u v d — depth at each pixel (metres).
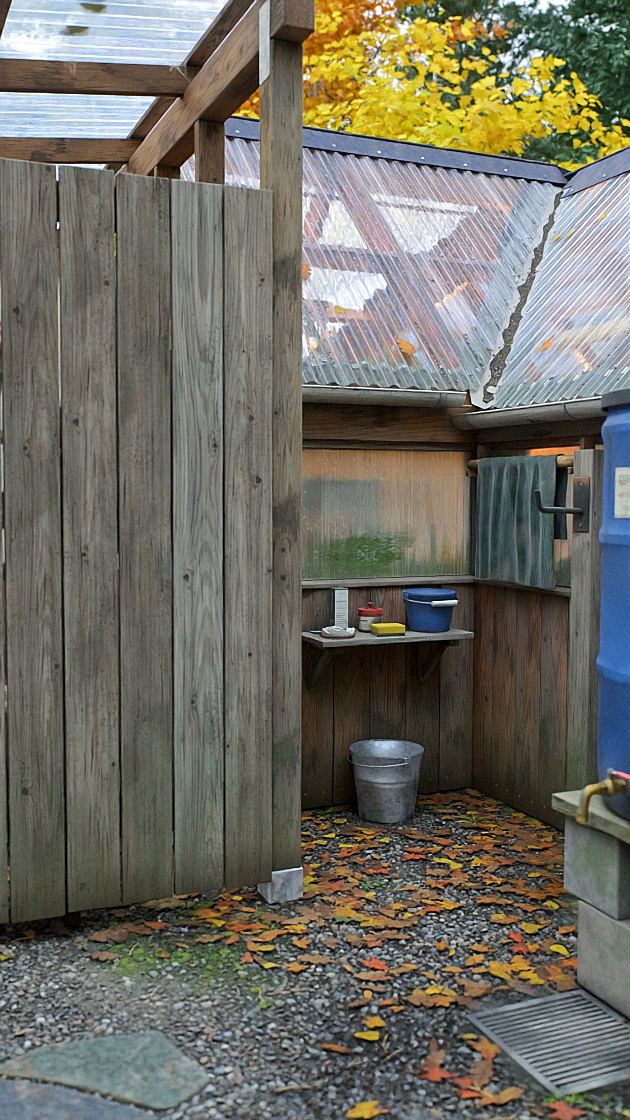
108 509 2.516
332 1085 1.926
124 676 2.556
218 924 2.622
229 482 2.633
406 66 31.218
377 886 2.900
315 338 3.597
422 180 4.699
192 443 2.588
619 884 2.188
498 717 3.665
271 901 2.765
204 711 2.642
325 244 4.061
